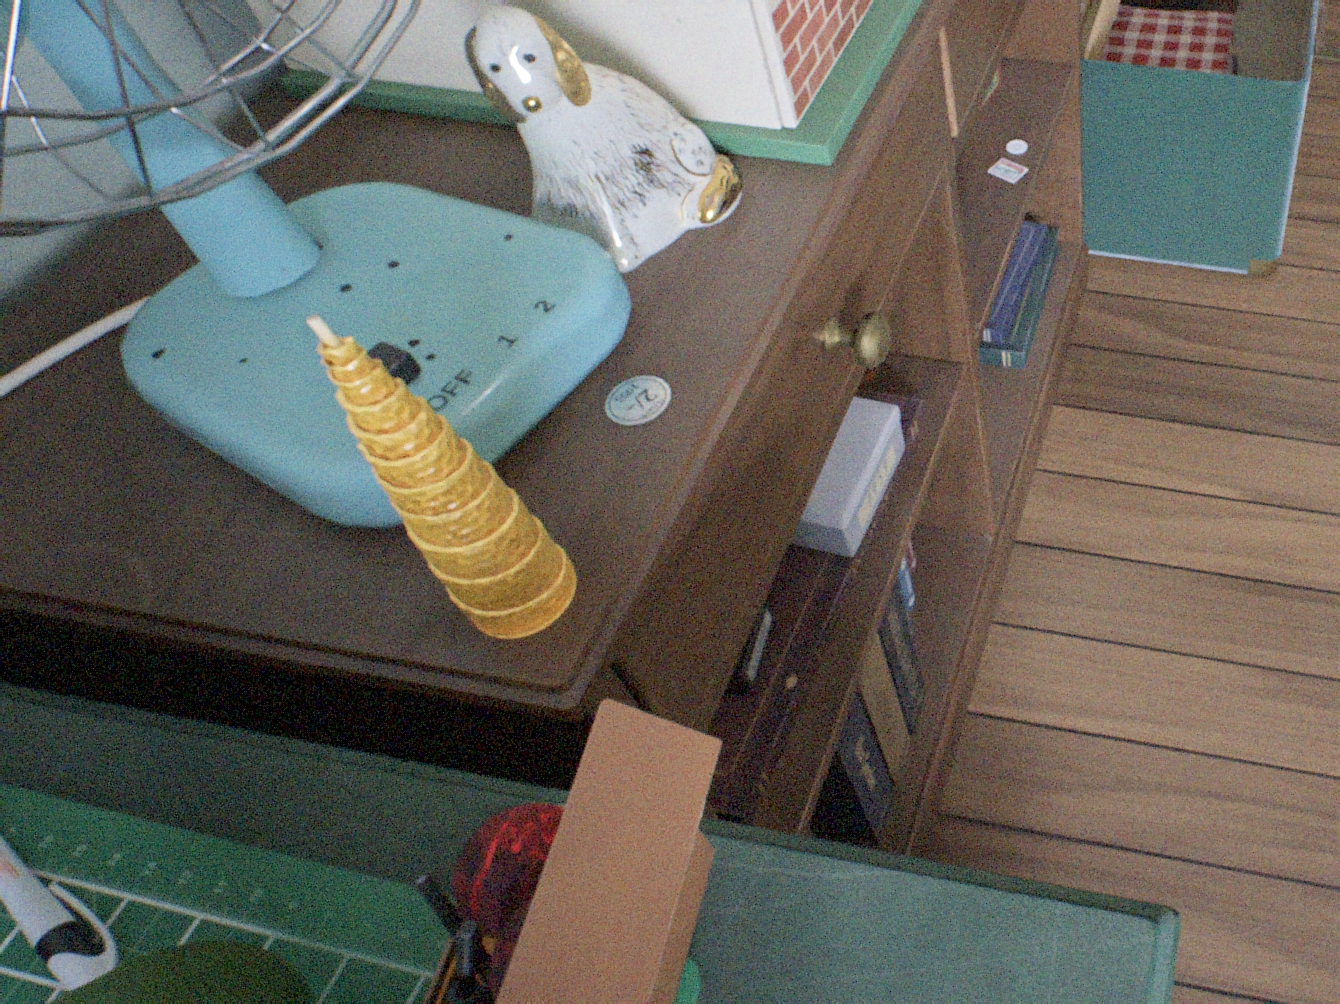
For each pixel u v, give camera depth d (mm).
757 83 599
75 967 322
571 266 508
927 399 983
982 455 1117
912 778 1047
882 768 980
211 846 355
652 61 600
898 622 964
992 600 1238
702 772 279
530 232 523
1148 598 1278
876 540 887
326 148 625
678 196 576
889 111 664
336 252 512
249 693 511
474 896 302
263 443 442
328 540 457
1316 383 1497
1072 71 1321
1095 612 1265
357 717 510
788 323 557
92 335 524
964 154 1213
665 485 477
